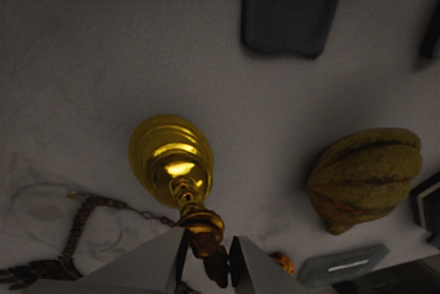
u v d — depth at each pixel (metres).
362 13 0.132
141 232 0.237
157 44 0.122
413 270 1.800
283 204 0.253
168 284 0.059
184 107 0.150
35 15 0.105
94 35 0.114
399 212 0.325
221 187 0.213
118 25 0.113
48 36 0.111
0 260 0.223
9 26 0.106
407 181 0.168
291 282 0.067
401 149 0.154
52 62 0.119
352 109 0.179
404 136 0.156
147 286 0.052
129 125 0.151
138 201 0.204
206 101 0.150
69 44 0.115
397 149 0.154
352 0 0.126
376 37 0.143
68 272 0.257
